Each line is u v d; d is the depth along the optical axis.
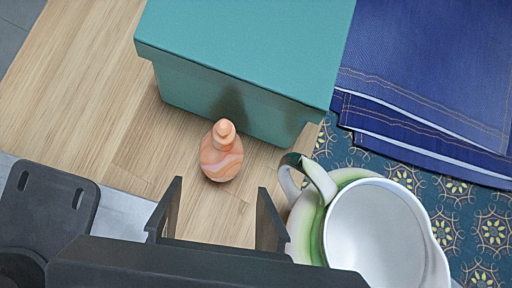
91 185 0.261
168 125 0.296
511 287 0.270
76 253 0.096
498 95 0.289
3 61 1.307
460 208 0.281
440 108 0.287
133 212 0.268
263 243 0.155
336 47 0.212
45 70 0.305
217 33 0.213
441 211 0.281
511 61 0.295
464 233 0.278
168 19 0.215
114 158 0.290
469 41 0.300
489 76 0.293
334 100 0.296
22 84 0.303
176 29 0.214
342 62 0.298
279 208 0.283
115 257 0.097
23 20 1.340
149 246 0.107
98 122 0.296
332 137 0.294
